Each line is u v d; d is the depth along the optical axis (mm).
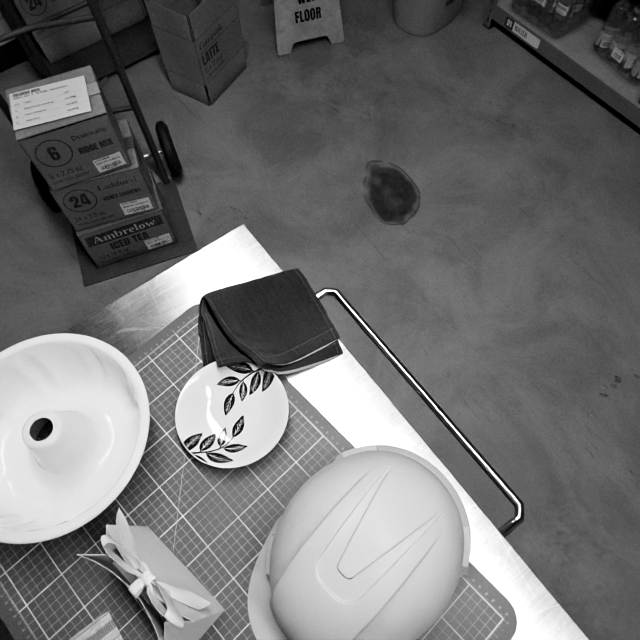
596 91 2096
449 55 2293
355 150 2094
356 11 2427
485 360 1721
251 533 674
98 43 2349
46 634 635
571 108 2148
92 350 706
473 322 1777
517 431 1624
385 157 2075
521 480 1565
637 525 1505
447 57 2288
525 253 1879
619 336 1740
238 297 790
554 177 2010
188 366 769
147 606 622
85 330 802
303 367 758
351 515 522
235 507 687
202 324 792
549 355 1721
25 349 703
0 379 712
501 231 1920
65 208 1628
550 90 2192
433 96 2198
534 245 1891
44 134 1383
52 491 701
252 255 847
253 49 2346
